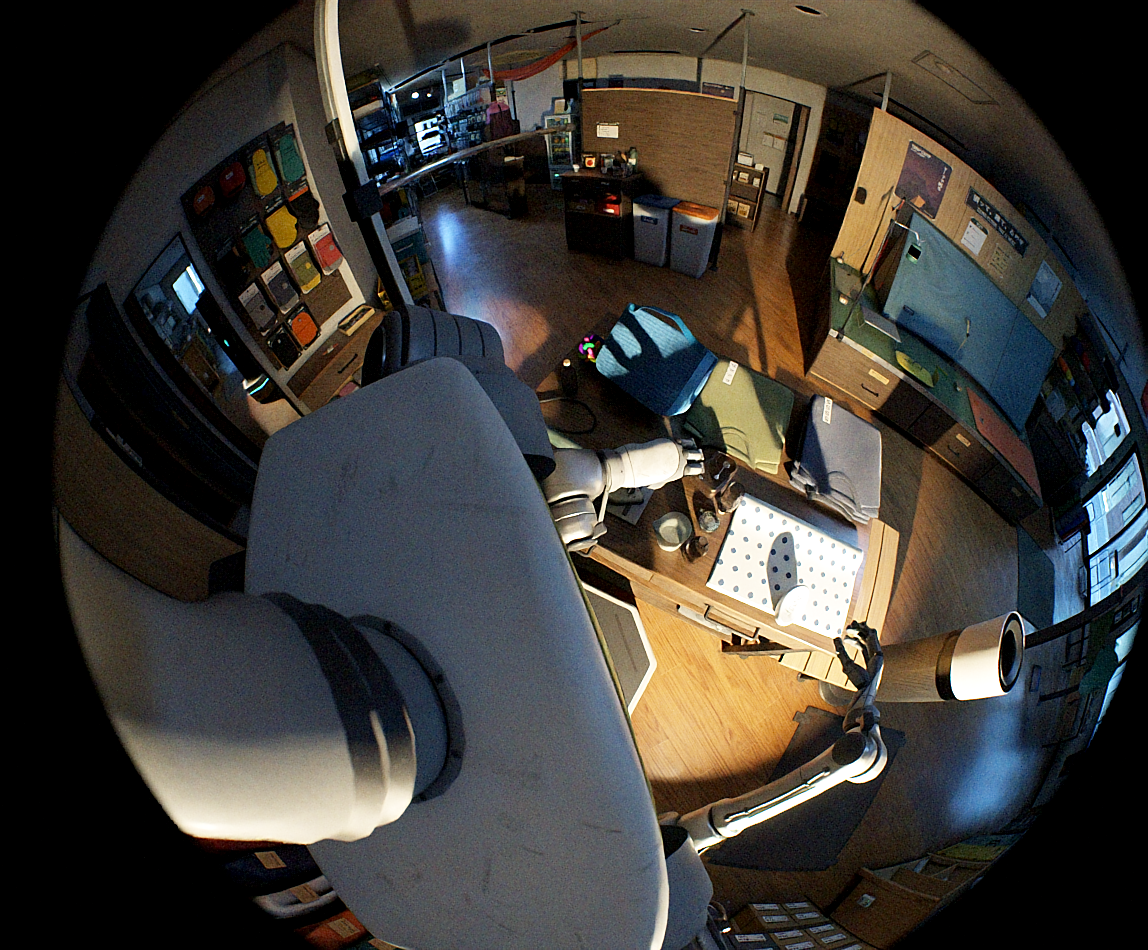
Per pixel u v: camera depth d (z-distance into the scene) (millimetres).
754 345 2134
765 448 776
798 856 622
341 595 93
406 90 2222
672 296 2397
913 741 831
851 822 663
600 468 503
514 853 52
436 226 3578
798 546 662
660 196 2226
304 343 1191
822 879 461
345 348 1315
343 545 102
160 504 312
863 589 921
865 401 1797
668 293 2417
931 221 1268
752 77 2132
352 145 190
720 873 653
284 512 108
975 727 685
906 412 1620
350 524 106
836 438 743
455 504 111
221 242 453
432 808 58
